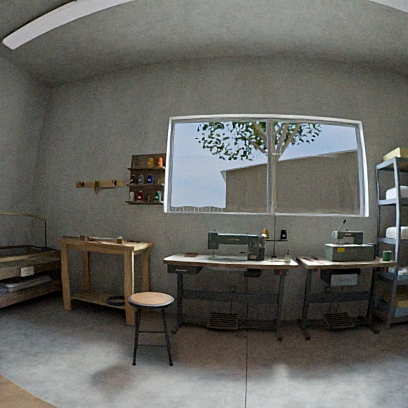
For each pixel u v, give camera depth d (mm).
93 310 2585
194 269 2147
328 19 1831
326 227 2518
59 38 2139
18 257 2076
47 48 2268
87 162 3051
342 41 2126
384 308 2127
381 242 2386
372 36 1870
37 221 3168
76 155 3092
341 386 1186
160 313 2731
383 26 1644
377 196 2395
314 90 2600
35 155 3207
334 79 2559
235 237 2310
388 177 2401
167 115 2890
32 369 1196
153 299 1714
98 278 2940
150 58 2842
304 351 1770
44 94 3177
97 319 2341
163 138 2880
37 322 1960
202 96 2828
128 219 2902
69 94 3201
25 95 2775
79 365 1417
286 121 2755
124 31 2240
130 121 2972
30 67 2576
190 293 2452
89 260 2973
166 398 1201
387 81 2419
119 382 1309
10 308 2108
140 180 2795
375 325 2045
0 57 2096
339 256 2068
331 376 1331
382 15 1492
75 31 2085
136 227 2879
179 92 2882
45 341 1639
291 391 1239
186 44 2566
